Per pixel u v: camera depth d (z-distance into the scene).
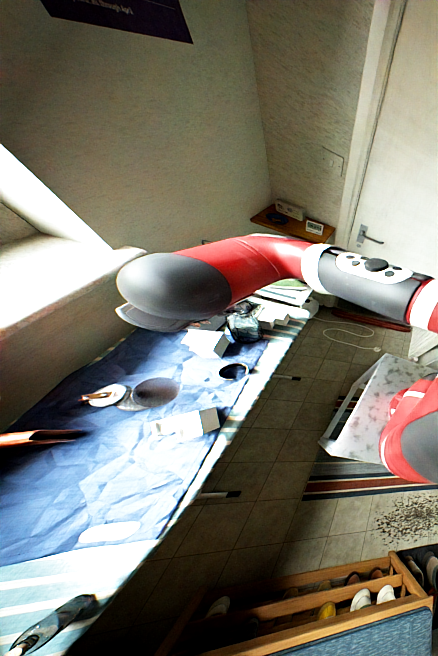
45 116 0.342
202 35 0.494
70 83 0.352
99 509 0.410
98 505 0.412
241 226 0.893
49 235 0.465
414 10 0.552
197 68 0.511
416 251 1.278
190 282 0.232
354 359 1.702
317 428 1.331
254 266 0.284
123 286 0.215
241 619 0.740
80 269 0.456
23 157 0.339
